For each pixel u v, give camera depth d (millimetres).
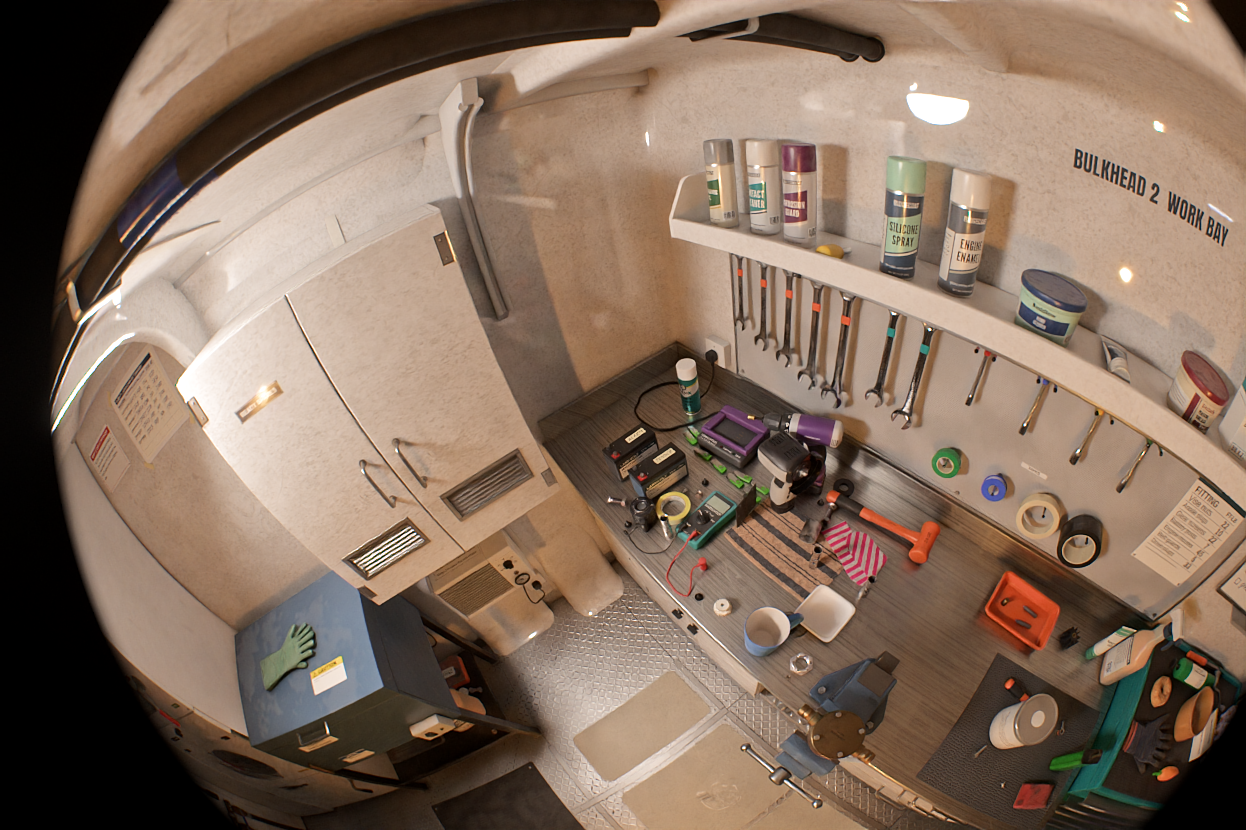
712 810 874
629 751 1105
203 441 467
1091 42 144
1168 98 125
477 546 1154
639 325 1382
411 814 652
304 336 482
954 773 384
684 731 1171
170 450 367
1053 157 371
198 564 433
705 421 1301
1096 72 217
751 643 650
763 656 709
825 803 829
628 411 1380
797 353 1039
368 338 575
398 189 702
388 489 697
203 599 427
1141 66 111
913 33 397
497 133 802
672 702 1278
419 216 584
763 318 1015
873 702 509
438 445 755
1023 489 658
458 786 865
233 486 560
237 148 111
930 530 826
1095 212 353
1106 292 389
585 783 977
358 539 668
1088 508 510
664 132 1011
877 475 1007
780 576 854
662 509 1051
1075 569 557
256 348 410
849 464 1080
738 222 875
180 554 370
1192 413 221
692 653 1453
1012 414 616
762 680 666
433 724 662
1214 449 168
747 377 1265
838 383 911
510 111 786
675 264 1298
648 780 997
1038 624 577
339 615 680
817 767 420
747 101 763
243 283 490
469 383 759
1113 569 461
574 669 1410
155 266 184
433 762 833
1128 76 160
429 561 829
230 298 471
